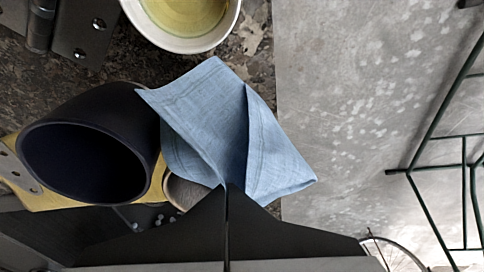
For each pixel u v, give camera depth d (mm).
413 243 2346
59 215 500
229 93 158
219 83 159
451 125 1333
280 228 71
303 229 71
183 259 58
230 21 157
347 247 63
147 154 159
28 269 500
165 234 68
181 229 71
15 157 268
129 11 152
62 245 503
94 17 178
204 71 158
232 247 62
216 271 53
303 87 1162
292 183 139
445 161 1536
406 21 962
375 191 1753
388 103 1229
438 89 1177
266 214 81
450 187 1726
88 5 172
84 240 559
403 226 2115
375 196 1797
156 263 57
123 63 206
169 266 54
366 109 1253
